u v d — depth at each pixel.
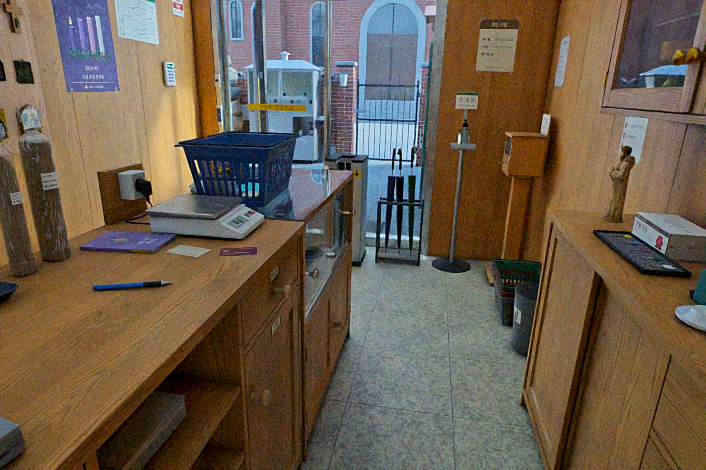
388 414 1.881
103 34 2.584
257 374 1.089
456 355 2.316
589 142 2.252
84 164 2.519
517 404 1.960
